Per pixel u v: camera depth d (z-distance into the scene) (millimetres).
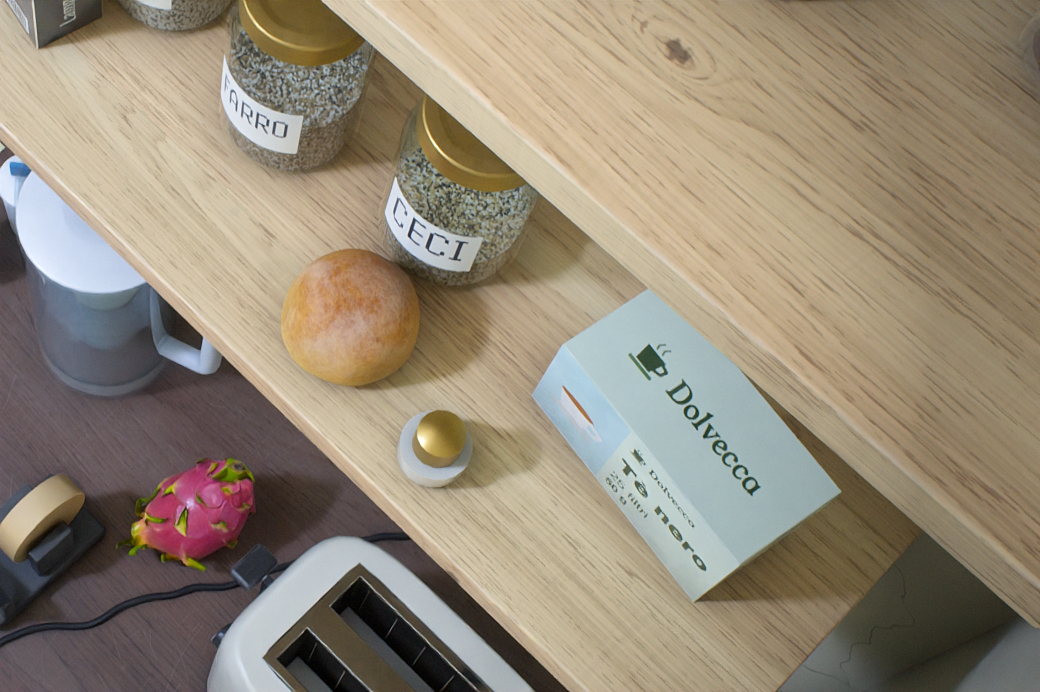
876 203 556
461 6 579
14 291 1581
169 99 997
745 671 885
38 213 1330
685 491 840
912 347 539
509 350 945
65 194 982
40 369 1554
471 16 578
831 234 552
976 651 1006
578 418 898
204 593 1484
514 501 914
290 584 1294
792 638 891
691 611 895
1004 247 552
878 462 532
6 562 1469
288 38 863
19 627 1469
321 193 977
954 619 1047
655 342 868
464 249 902
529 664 1469
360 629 1354
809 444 930
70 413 1540
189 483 1438
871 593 1102
